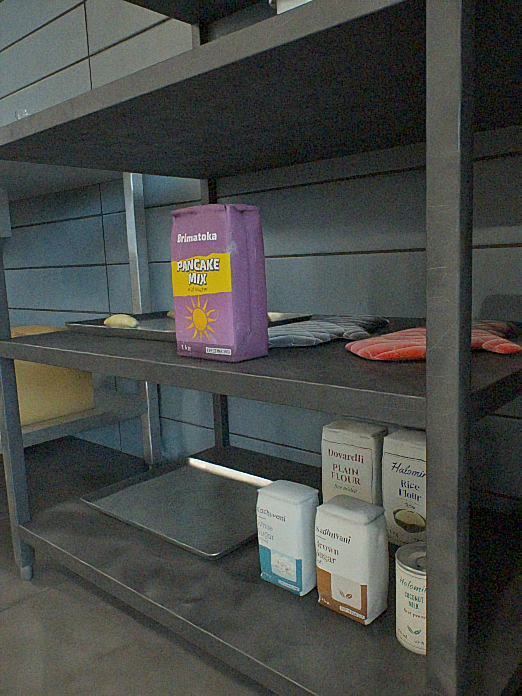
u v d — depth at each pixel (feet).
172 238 2.505
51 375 4.909
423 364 2.171
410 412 1.716
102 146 3.259
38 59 6.237
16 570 3.884
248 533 3.393
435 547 1.716
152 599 2.791
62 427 4.794
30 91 6.430
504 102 2.672
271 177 4.362
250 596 2.780
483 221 3.375
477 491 3.636
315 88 2.319
